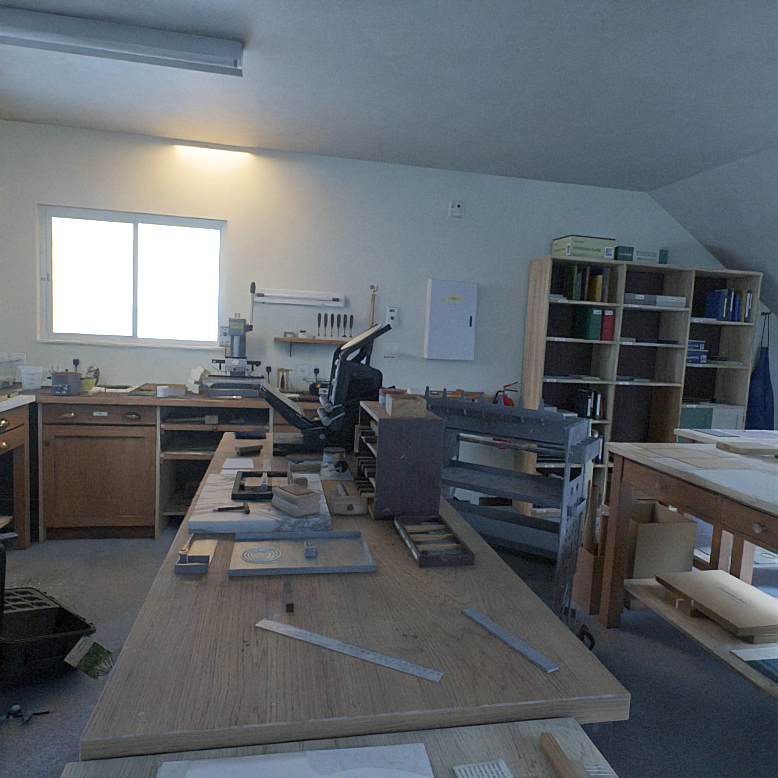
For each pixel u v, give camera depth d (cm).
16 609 227.9
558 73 262.4
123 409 343.0
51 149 375.2
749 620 230.3
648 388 479.6
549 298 423.8
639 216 462.4
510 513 266.2
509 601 105.7
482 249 439.7
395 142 371.5
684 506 227.5
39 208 381.9
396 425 144.5
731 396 474.3
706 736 203.7
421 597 105.4
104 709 71.0
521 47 240.5
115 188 385.1
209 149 393.9
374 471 152.3
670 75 258.4
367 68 267.7
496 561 124.0
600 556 287.0
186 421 361.2
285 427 363.1
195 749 68.6
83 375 393.8
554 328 457.1
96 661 217.2
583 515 249.4
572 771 65.4
